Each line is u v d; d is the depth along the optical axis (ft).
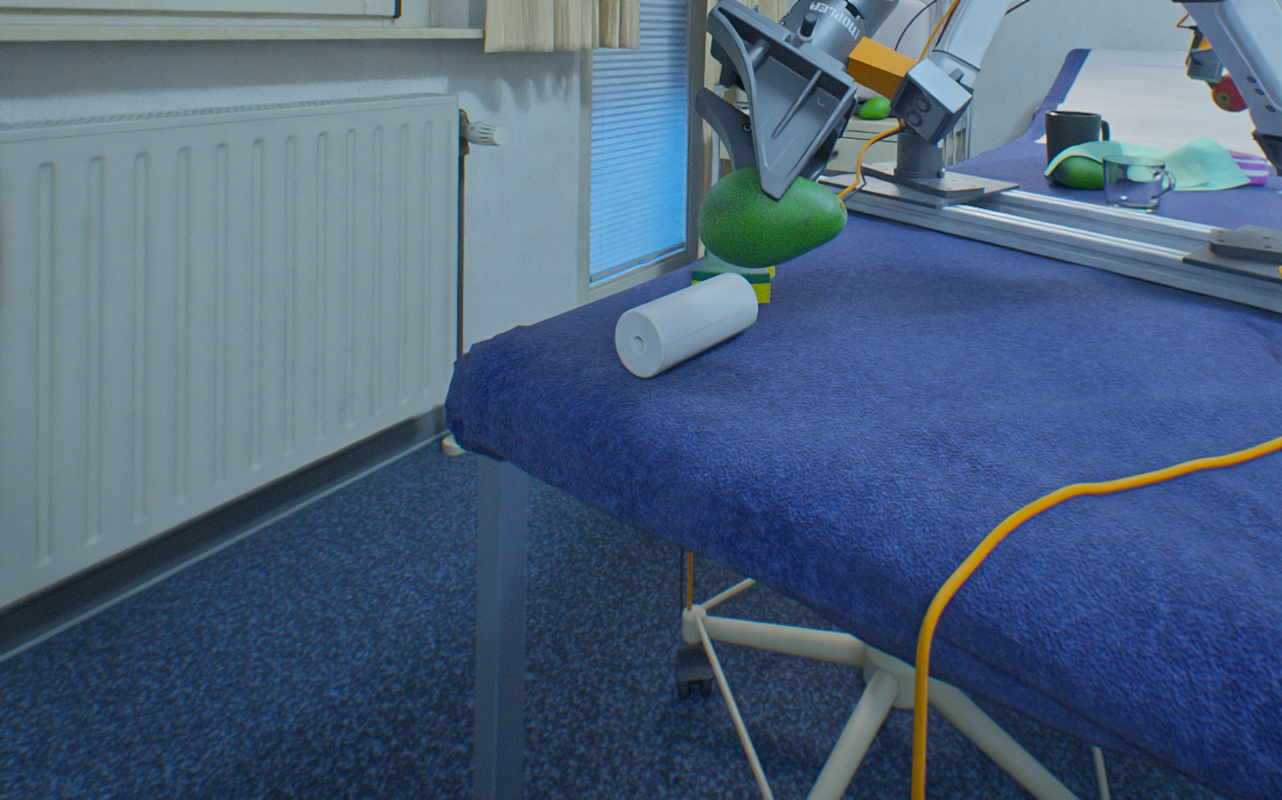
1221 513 1.348
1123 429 1.619
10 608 3.563
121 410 3.552
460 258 5.284
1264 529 1.301
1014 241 2.936
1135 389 1.812
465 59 5.616
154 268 3.642
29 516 3.291
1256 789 0.993
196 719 3.257
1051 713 1.160
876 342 2.060
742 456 1.534
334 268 4.387
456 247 5.087
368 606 3.893
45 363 3.332
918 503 1.370
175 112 3.889
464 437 1.878
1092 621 1.150
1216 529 1.302
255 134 4.004
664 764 3.100
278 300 4.128
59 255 3.344
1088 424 1.633
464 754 3.125
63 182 3.346
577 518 4.621
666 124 8.178
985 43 3.529
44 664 3.508
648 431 1.636
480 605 2.062
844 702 3.400
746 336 2.082
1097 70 6.828
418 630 3.747
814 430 1.591
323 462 4.786
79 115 3.722
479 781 2.068
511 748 2.074
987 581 1.231
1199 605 1.117
